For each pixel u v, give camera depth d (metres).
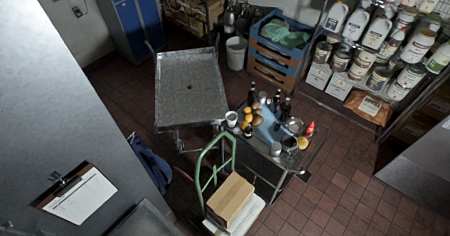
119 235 1.328
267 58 2.989
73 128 0.844
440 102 2.062
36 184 0.845
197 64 2.492
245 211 1.790
